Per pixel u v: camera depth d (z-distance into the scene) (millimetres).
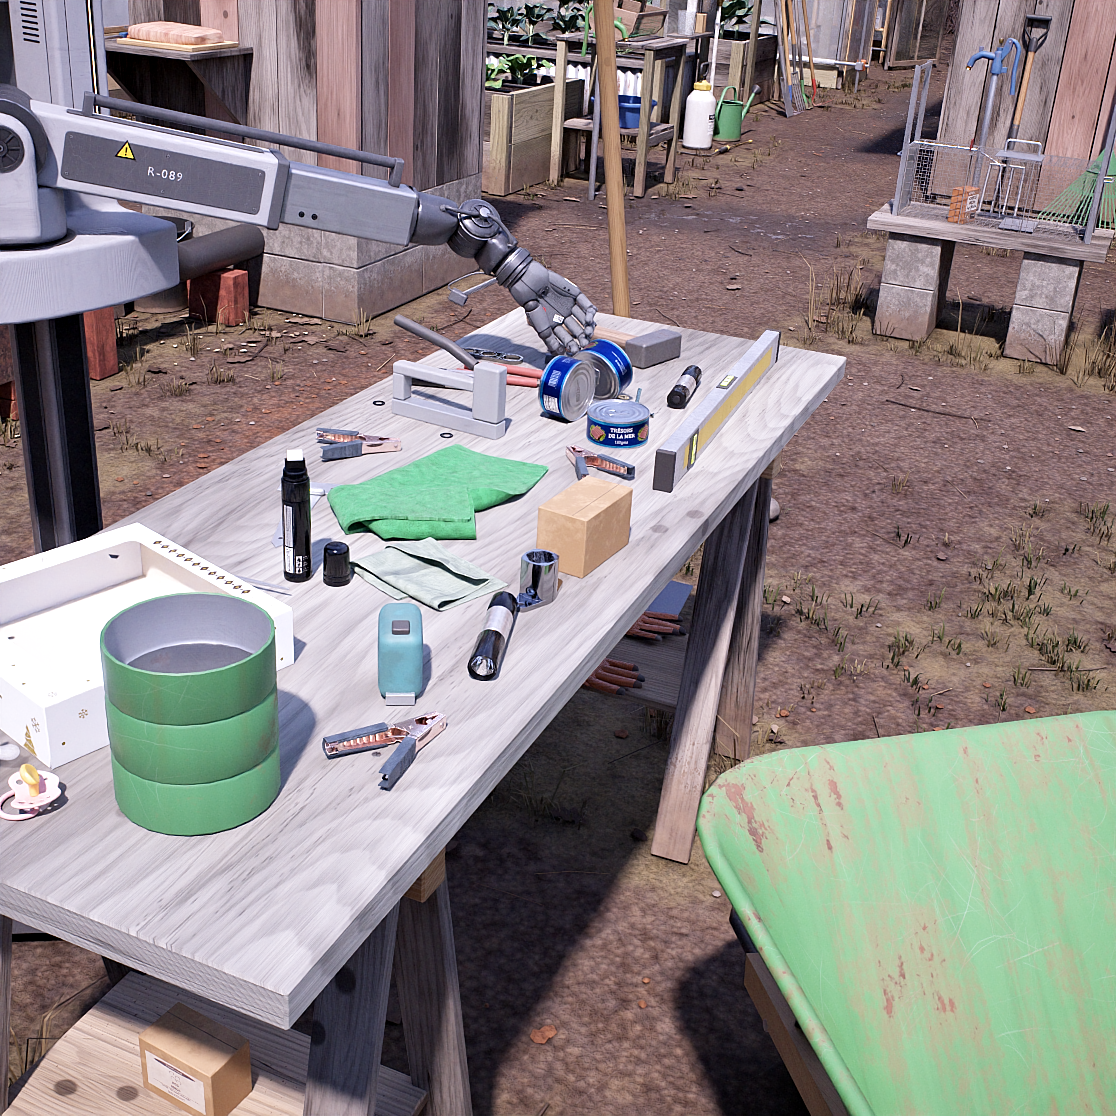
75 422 2164
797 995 1115
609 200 2261
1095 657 2982
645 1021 1938
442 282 5367
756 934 1177
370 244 4801
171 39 4389
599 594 1453
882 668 2883
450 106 5107
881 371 4741
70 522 2215
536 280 1999
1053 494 3817
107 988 1929
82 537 2244
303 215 1878
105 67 1894
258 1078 1474
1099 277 6227
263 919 971
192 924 962
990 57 6467
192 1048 1409
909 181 5165
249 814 1065
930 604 3127
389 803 1103
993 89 6516
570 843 2292
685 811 2229
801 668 2863
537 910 2135
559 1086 1822
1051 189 7304
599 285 5549
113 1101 1434
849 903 1357
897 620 3083
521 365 2131
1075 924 1409
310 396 4165
